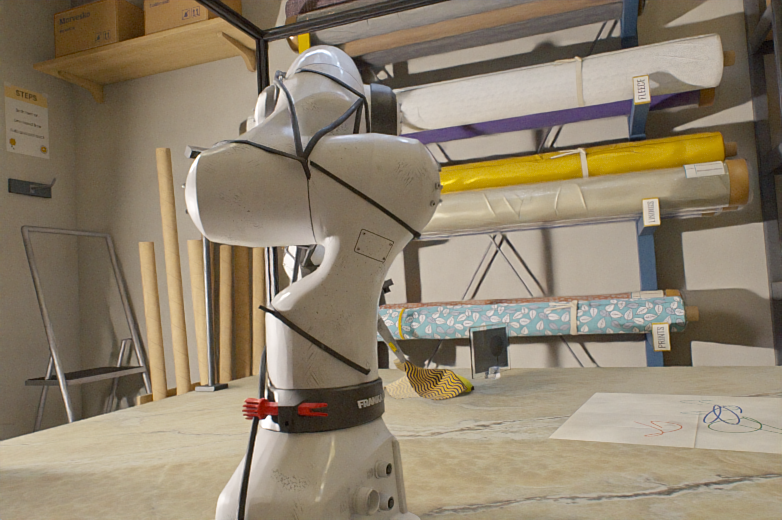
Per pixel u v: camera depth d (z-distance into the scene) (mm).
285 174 564
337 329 559
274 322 572
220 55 2585
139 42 2415
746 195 1534
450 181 1863
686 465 719
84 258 2873
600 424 948
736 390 1163
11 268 2565
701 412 992
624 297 1867
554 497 636
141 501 698
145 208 2754
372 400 571
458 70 2257
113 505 690
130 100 2805
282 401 544
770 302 1849
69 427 1164
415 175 571
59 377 2280
